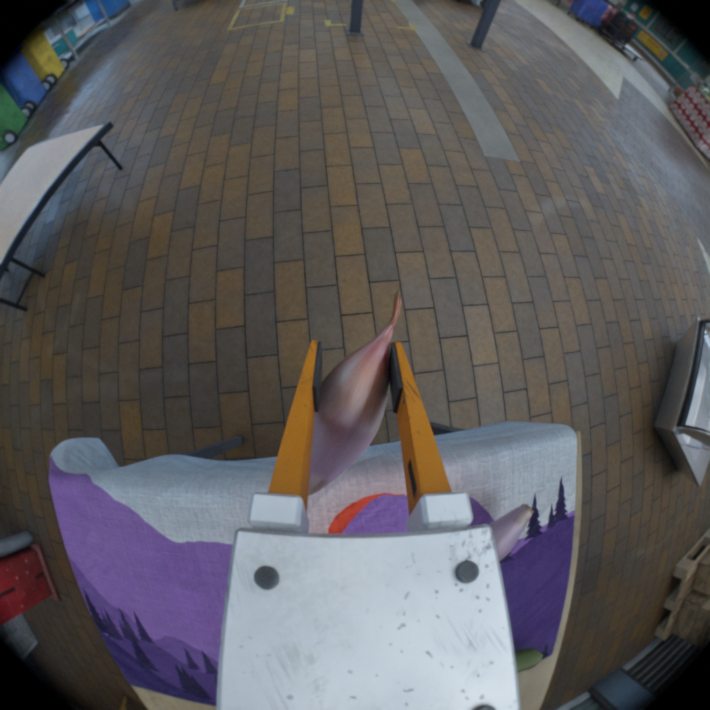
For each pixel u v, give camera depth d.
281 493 0.092
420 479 0.098
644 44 3.234
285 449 0.105
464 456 0.289
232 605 0.050
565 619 0.254
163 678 0.200
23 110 1.123
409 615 0.051
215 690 0.207
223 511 0.256
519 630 0.250
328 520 0.266
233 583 0.054
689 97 1.602
